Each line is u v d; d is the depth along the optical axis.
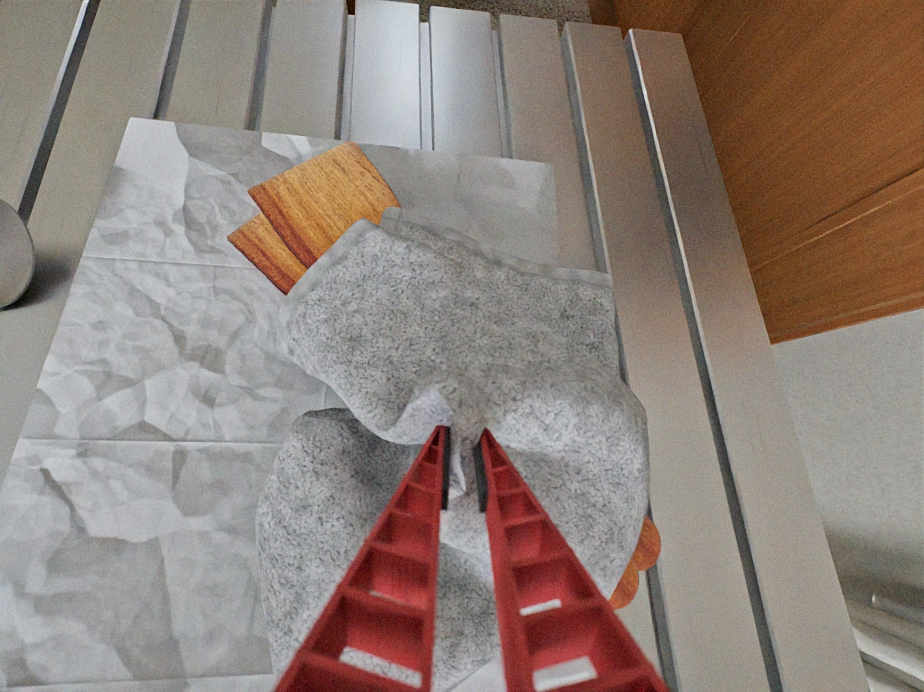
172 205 0.202
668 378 0.210
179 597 0.154
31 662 0.142
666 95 0.275
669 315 0.222
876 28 0.487
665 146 0.260
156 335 0.182
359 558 0.059
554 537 0.068
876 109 0.484
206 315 0.187
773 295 0.619
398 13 0.264
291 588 0.132
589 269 0.224
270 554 0.137
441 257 0.167
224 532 0.162
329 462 0.137
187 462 0.168
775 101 0.626
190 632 0.151
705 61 0.786
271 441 0.175
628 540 0.130
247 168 0.214
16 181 0.195
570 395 0.120
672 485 0.193
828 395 0.639
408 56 0.254
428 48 0.275
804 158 0.575
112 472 0.163
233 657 0.150
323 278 0.169
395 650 0.054
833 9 0.540
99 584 0.152
